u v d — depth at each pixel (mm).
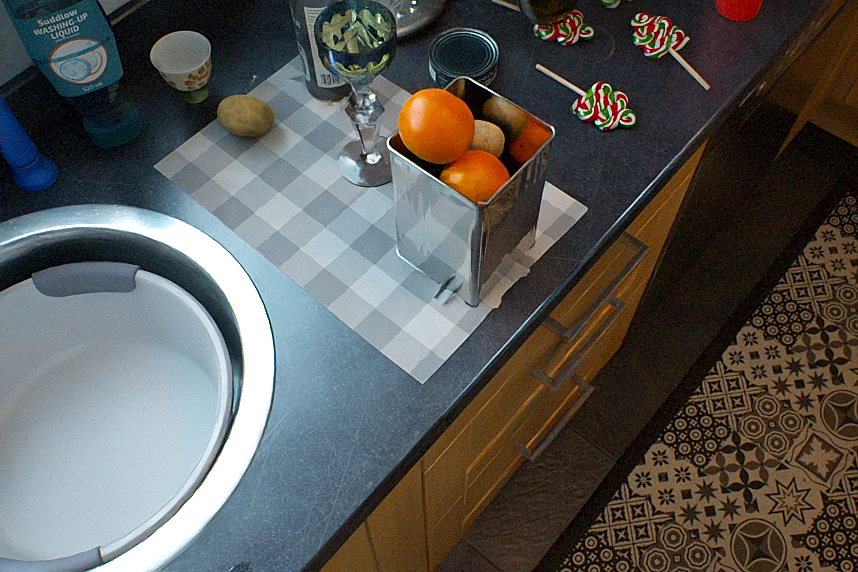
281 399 800
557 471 1691
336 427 785
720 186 1424
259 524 739
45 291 922
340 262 878
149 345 1010
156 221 909
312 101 997
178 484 922
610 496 1660
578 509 1650
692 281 1916
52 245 922
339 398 800
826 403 1754
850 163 2085
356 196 923
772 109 1374
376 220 905
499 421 1145
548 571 1587
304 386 807
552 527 1633
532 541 1620
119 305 964
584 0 1081
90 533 895
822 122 2128
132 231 905
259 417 789
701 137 969
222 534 735
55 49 828
